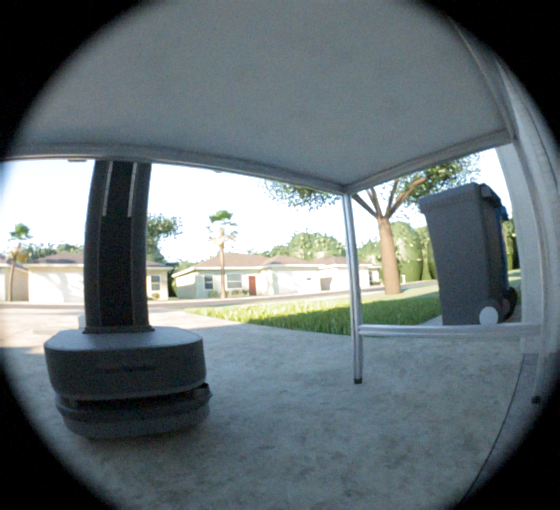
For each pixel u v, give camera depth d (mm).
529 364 584
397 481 315
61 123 345
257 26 257
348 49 306
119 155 503
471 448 330
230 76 365
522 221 721
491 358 789
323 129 561
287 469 411
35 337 1500
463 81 324
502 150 754
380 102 445
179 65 314
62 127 359
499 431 339
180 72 331
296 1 212
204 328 2734
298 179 807
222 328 2707
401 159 705
